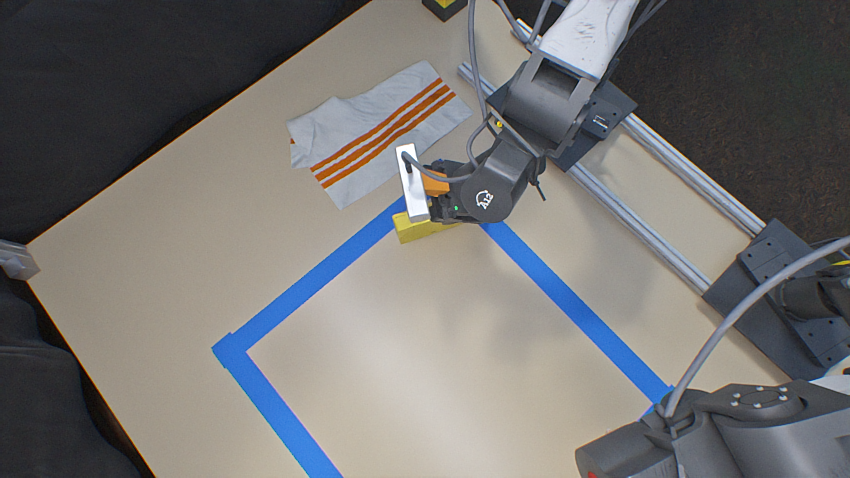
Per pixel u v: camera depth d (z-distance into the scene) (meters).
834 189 1.430
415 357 0.572
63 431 0.502
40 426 0.480
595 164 0.652
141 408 0.553
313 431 0.546
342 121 0.640
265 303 0.592
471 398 0.557
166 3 0.513
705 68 1.566
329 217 0.628
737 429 0.213
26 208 0.583
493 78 0.696
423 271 0.605
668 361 0.570
